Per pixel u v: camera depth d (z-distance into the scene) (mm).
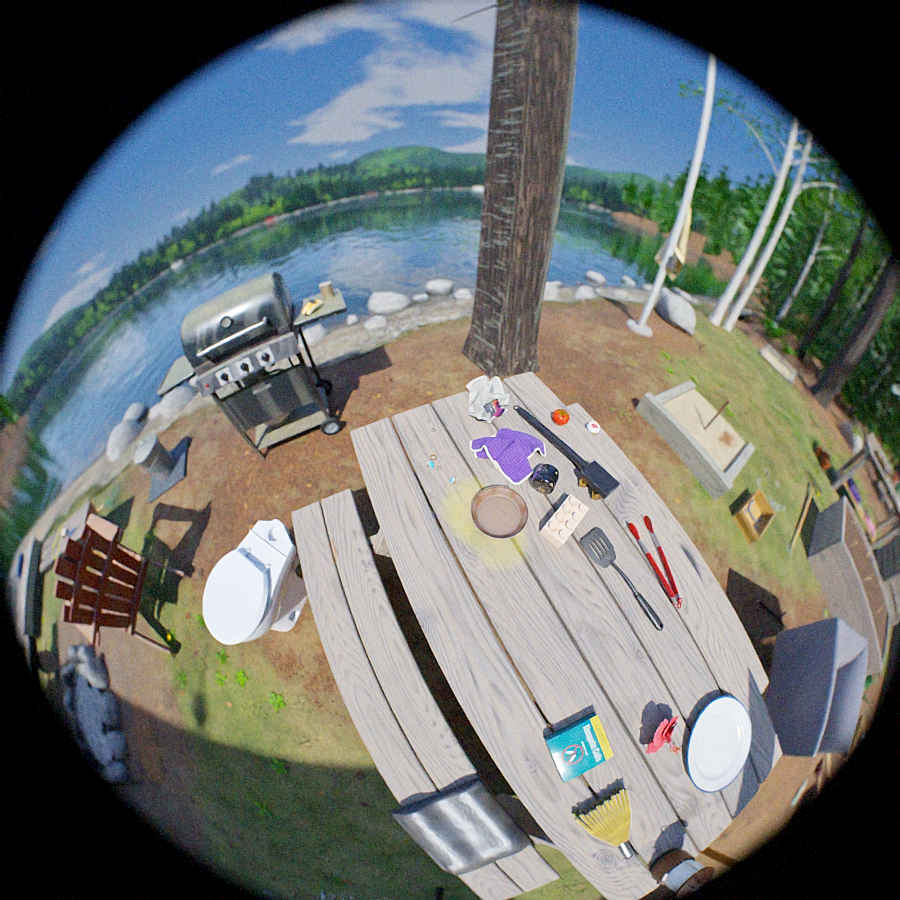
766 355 3497
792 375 3153
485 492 718
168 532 1274
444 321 2893
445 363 2261
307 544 937
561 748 361
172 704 639
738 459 1677
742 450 1807
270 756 663
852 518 947
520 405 933
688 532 1422
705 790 201
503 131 805
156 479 1476
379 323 2980
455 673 487
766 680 527
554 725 414
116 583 645
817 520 1358
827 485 1641
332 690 943
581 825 228
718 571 1256
